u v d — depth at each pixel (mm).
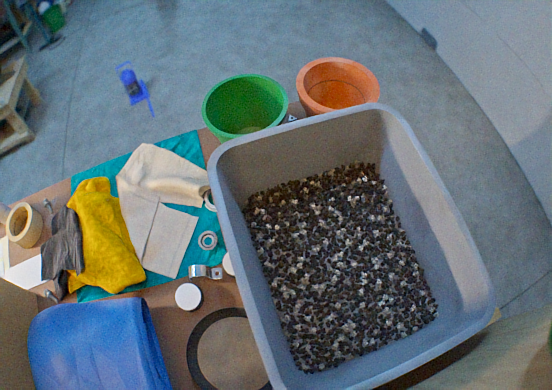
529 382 182
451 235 476
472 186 1630
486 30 1547
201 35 2219
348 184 636
